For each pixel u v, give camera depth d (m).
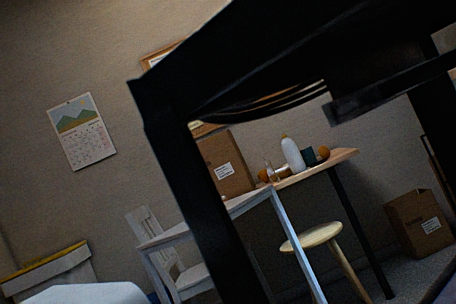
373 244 2.925
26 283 2.653
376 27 0.690
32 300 0.813
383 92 0.612
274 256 2.956
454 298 0.622
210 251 0.431
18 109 3.013
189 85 0.388
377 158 2.912
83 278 2.771
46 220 3.020
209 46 0.361
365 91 0.613
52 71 2.997
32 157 3.016
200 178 0.409
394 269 2.697
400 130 2.902
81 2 2.979
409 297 2.275
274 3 0.311
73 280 2.676
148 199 2.986
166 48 2.943
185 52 0.380
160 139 0.429
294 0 0.301
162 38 2.960
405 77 0.587
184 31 2.952
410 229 2.666
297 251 2.019
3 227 3.034
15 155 3.020
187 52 0.378
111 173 2.994
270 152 2.943
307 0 0.294
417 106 0.813
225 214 0.478
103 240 3.006
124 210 2.995
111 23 2.973
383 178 2.913
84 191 3.005
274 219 2.951
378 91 0.624
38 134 3.010
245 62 0.342
